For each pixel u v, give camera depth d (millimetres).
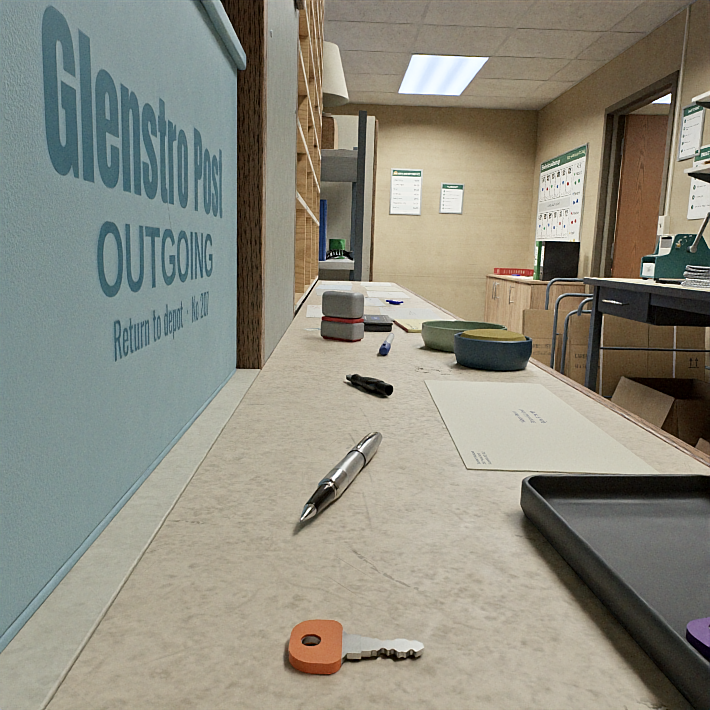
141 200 297
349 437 402
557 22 4051
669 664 175
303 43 1328
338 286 2046
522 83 5512
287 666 180
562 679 178
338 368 635
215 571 231
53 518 212
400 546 255
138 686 170
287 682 173
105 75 246
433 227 6657
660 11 3823
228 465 344
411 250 6689
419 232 6662
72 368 224
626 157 4802
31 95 189
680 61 3795
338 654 181
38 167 195
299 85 1266
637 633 191
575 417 467
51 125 201
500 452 378
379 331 932
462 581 230
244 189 593
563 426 441
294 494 306
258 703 165
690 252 2912
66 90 212
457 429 425
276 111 703
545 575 236
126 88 270
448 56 4805
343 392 529
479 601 217
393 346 794
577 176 5353
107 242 255
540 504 265
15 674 173
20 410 187
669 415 2634
